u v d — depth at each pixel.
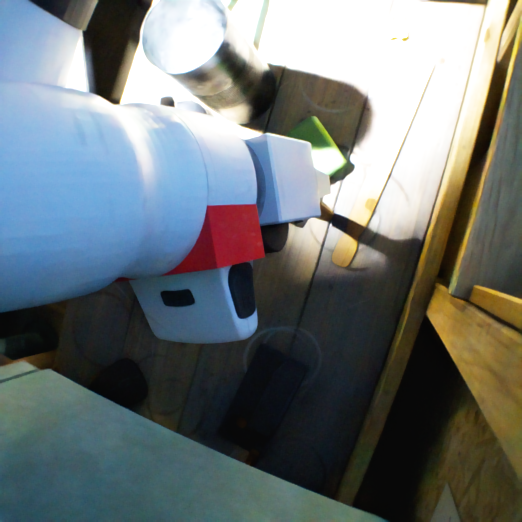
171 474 0.182
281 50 0.628
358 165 0.598
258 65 0.547
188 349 0.666
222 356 0.651
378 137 0.591
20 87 0.143
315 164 0.593
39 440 0.174
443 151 0.567
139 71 0.694
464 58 0.557
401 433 0.791
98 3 1.727
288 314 0.624
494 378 0.170
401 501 0.560
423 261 0.496
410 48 0.578
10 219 0.125
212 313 0.240
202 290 0.236
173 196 0.191
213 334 0.247
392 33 0.582
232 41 0.461
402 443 0.738
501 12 0.466
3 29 0.168
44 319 1.182
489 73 0.472
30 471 0.153
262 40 0.637
